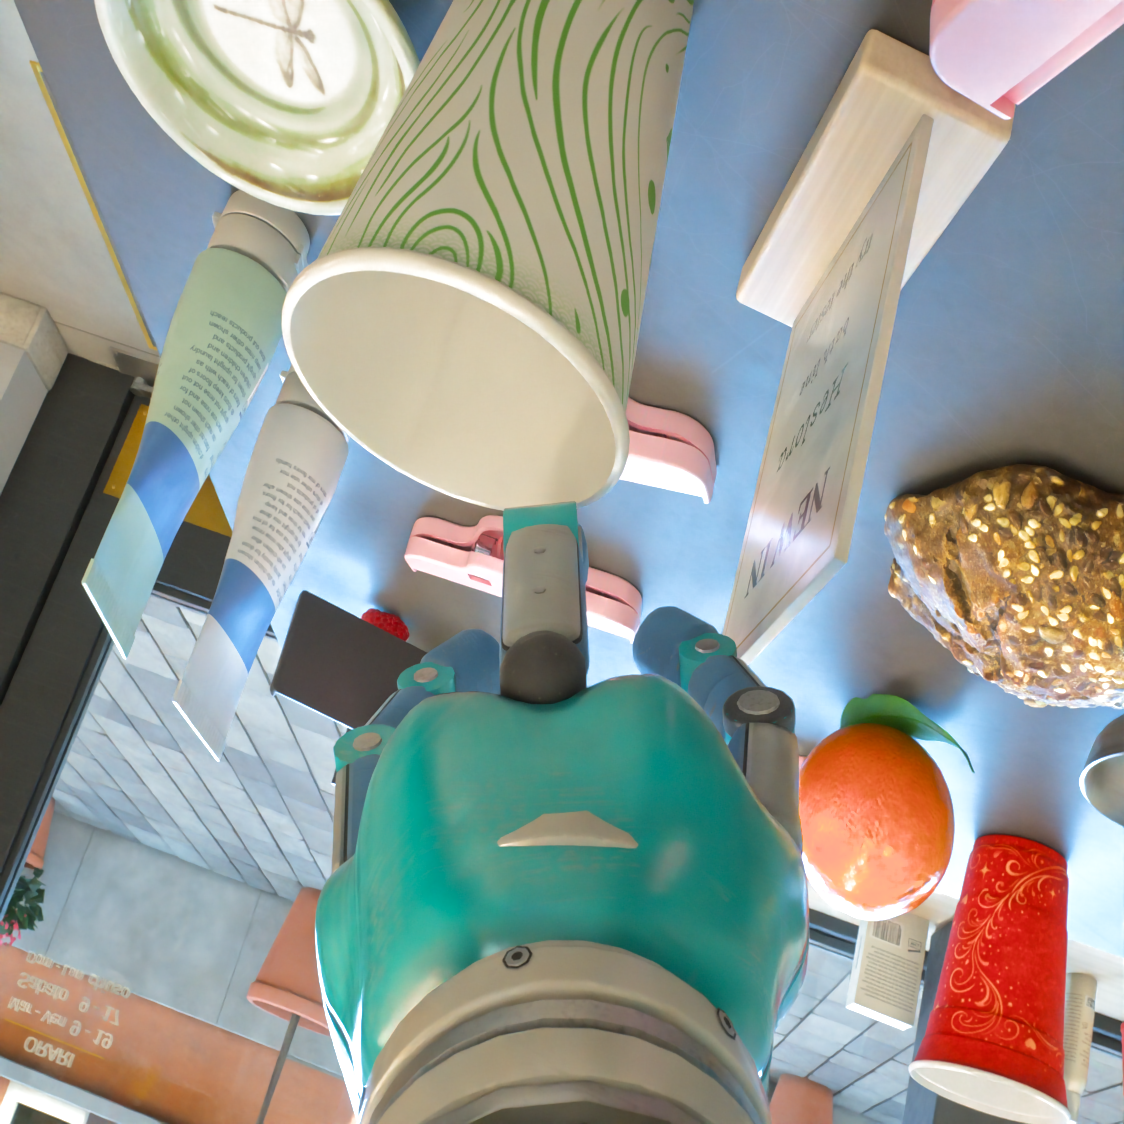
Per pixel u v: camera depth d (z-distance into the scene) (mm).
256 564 481
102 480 2439
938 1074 690
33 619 2336
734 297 409
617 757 202
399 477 582
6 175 2089
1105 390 388
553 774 201
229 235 437
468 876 188
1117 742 509
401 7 356
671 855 192
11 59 1843
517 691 217
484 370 326
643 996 169
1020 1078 623
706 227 387
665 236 396
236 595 475
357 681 684
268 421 507
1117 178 325
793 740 265
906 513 453
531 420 320
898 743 585
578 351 255
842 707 624
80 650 2320
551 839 191
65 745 2277
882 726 598
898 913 590
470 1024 167
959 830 701
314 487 500
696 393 457
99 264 2217
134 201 474
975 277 368
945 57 290
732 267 398
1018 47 285
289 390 511
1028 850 675
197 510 2419
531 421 320
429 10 354
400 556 651
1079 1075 1924
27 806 2222
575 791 198
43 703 2284
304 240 452
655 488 517
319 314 294
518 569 240
